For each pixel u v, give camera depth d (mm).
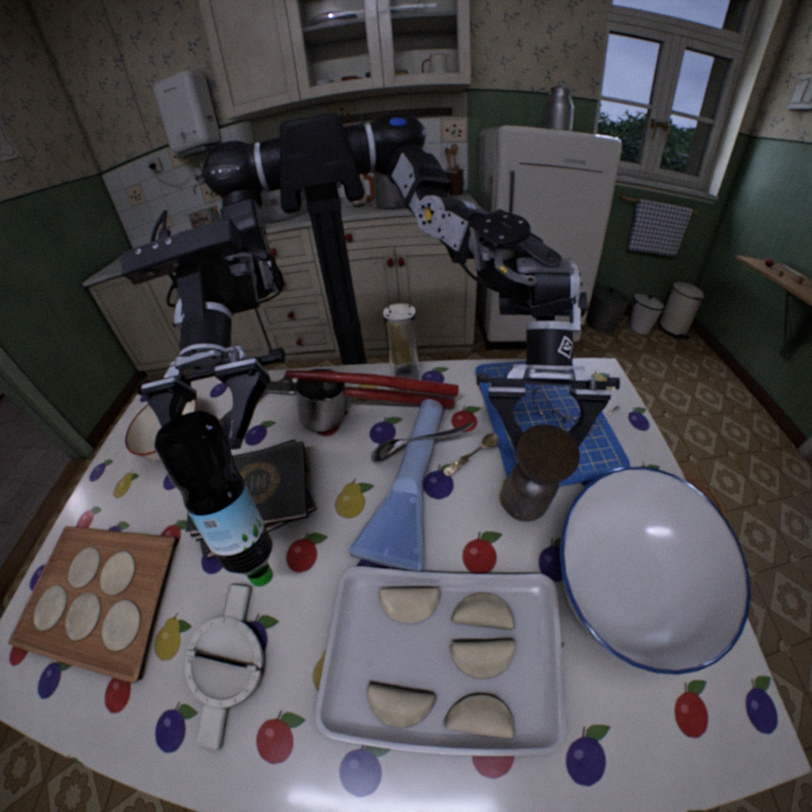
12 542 1108
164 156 1437
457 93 1308
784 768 159
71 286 1383
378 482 497
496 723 246
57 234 1232
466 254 429
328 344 1882
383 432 567
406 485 459
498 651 301
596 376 634
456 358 1935
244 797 203
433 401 558
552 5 943
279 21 867
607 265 1986
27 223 1046
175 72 1115
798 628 683
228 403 649
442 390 558
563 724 238
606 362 664
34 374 1189
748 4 800
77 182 1282
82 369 1515
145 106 1210
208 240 248
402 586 381
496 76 1231
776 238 1217
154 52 1020
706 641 235
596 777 202
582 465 484
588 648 301
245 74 1018
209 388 691
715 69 1168
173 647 314
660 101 1255
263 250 515
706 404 1532
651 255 1884
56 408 1329
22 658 267
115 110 1187
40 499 1318
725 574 276
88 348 1555
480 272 445
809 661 603
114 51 971
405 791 214
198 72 1094
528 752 223
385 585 383
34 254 1117
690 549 336
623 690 259
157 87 1036
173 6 885
